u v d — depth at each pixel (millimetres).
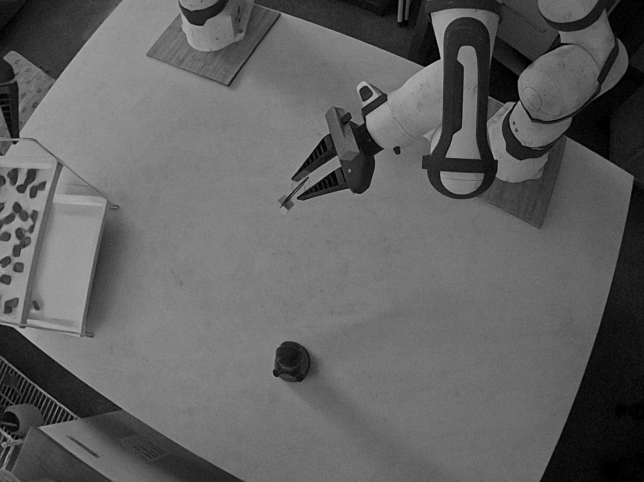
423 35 1267
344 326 878
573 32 606
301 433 820
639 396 1503
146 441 1020
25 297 638
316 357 861
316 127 1000
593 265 907
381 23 1994
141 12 1114
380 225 935
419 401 835
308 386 846
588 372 1541
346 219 939
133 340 869
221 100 1023
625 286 1635
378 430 821
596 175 969
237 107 1017
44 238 904
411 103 628
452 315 882
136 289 899
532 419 818
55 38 2017
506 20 1609
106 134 1003
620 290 1630
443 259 914
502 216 940
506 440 808
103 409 1517
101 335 871
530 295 891
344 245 924
